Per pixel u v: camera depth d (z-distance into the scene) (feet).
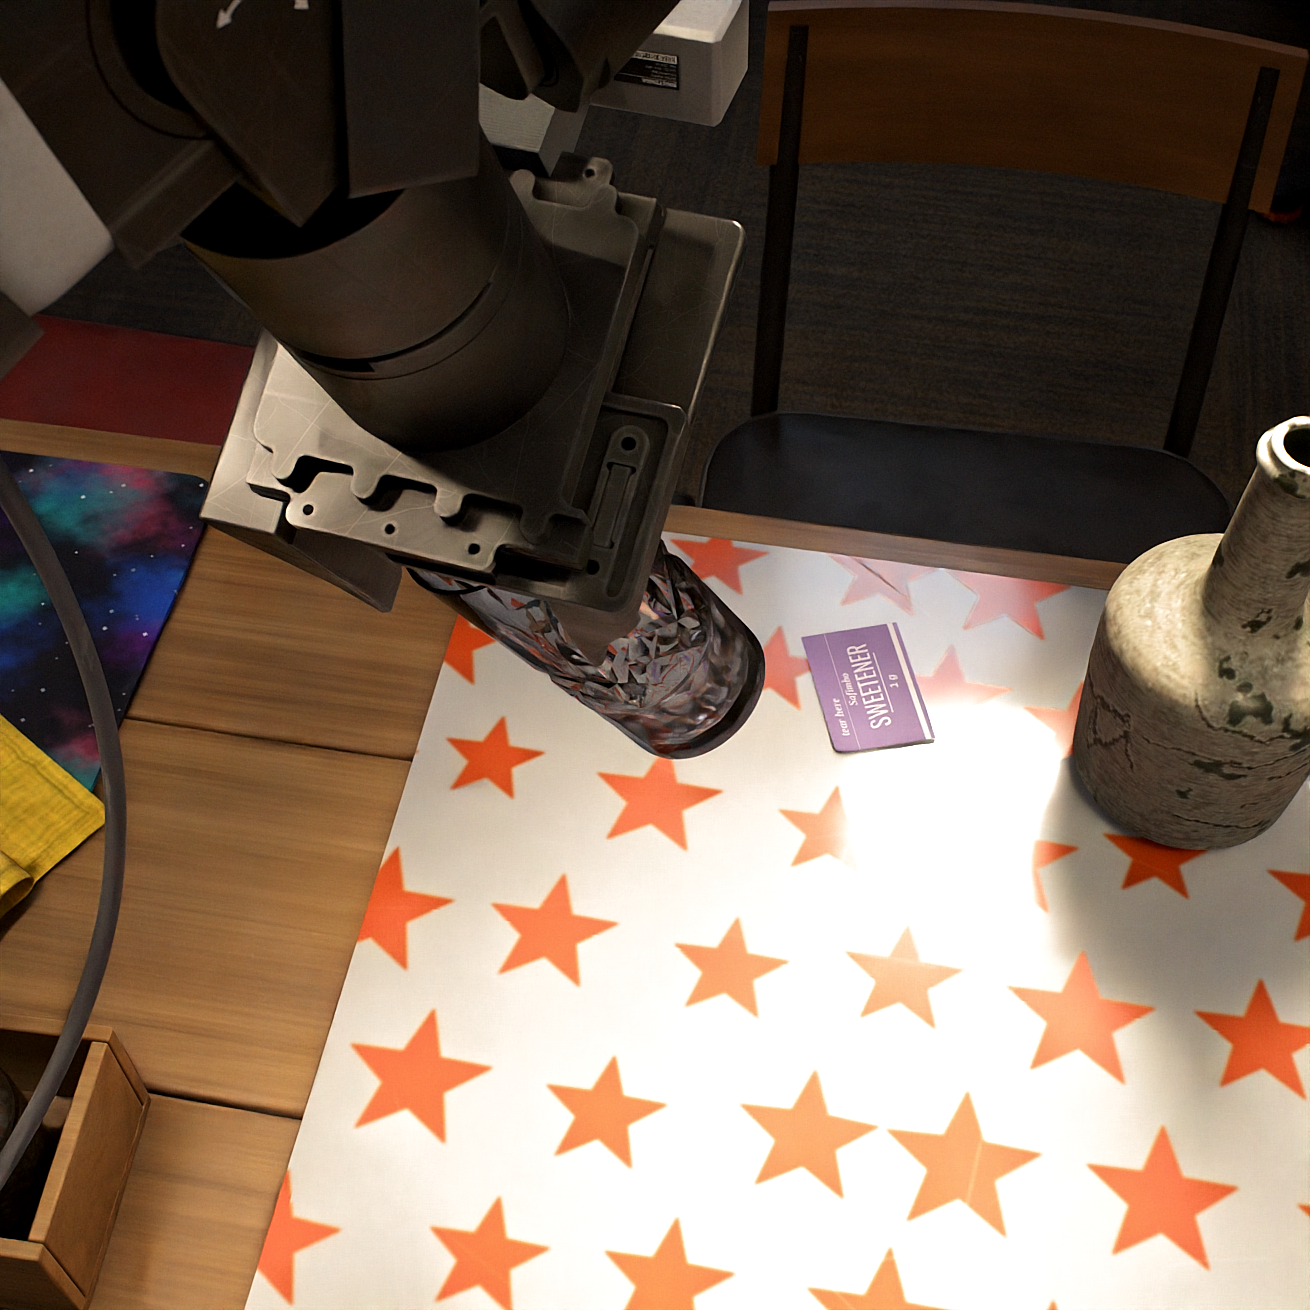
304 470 1.354
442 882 2.332
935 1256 2.034
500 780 2.427
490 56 1.083
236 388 4.177
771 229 3.956
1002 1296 2.006
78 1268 1.962
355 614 2.614
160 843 2.381
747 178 7.967
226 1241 2.057
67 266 0.847
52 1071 1.455
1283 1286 2.010
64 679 2.532
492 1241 2.046
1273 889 2.321
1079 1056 2.182
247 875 2.351
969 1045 2.192
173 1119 2.147
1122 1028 2.204
